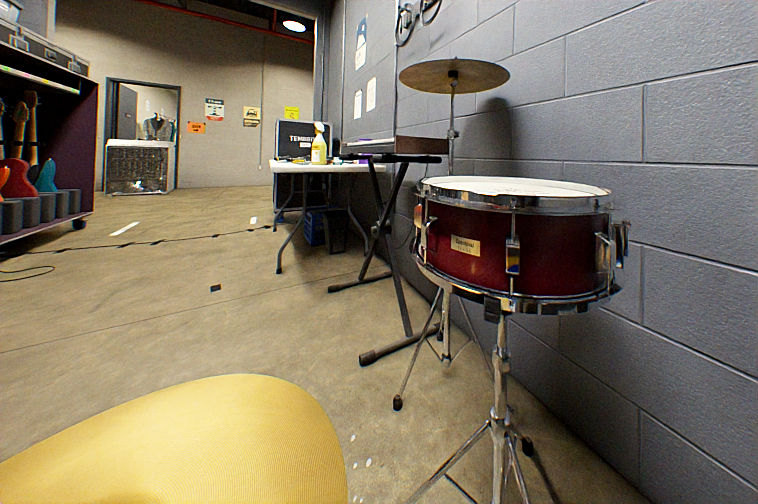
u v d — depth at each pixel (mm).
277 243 2252
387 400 833
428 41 1505
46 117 2425
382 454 682
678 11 583
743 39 502
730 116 513
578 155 762
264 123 6146
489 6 1091
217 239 2313
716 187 526
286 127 2902
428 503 588
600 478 643
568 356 770
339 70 3413
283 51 6360
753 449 478
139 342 1055
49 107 2435
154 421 259
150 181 4455
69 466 219
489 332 1039
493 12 1070
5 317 1186
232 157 5809
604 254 355
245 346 1048
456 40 1278
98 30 4709
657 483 591
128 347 1026
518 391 878
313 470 227
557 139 818
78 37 4580
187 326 1158
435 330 1149
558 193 503
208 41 5568
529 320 885
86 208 2562
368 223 2289
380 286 1559
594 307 353
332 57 3822
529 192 507
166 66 5207
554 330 809
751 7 495
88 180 2568
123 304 1309
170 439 240
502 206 352
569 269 352
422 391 869
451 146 923
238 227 2697
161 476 210
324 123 3128
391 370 950
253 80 6021
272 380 320
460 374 941
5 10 1839
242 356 997
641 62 639
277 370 937
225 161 5739
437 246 427
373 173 1513
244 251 2050
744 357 490
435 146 1029
